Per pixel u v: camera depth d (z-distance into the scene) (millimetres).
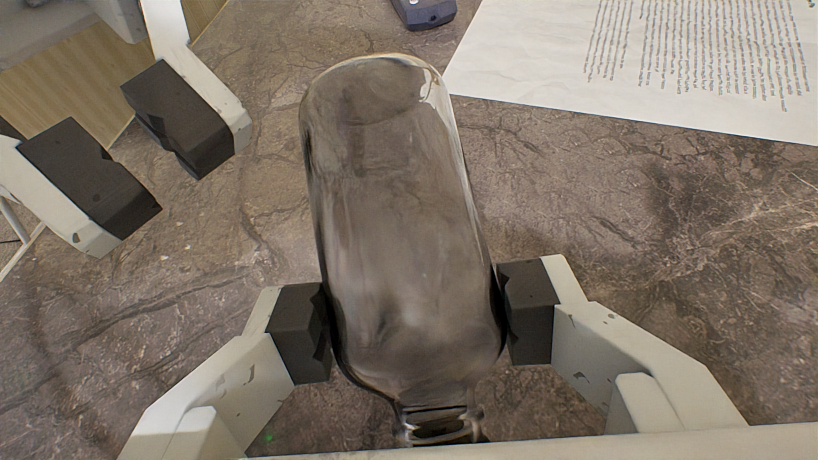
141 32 92
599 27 334
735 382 173
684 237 215
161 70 76
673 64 296
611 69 301
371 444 176
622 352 66
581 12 350
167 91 75
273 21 412
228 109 79
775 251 204
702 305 193
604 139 263
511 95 298
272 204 266
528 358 87
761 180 230
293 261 237
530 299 81
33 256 265
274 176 281
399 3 363
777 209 218
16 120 1183
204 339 215
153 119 75
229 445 71
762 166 235
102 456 187
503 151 267
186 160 80
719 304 192
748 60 287
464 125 287
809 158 234
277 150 296
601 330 71
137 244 260
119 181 70
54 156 67
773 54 287
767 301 190
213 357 80
